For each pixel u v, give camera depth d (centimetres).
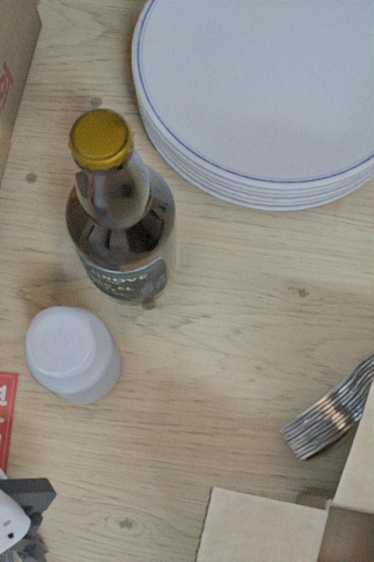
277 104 56.8
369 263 59.5
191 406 57.2
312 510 42.4
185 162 56.2
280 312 58.7
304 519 42.0
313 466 56.0
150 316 58.8
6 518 44.3
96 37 64.4
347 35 58.2
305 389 57.4
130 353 58.1
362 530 54.4
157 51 57.0
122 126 37.6
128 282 51.4
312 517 42.3
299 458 53.7
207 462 56.2
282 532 41.2
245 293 59.1
